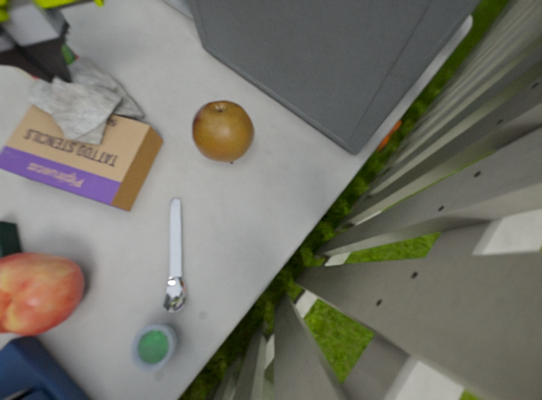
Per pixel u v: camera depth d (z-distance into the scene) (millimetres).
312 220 351
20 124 337
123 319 317
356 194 1071
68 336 312
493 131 274
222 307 321
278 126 389
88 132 325
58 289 268
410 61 205
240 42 337
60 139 332
